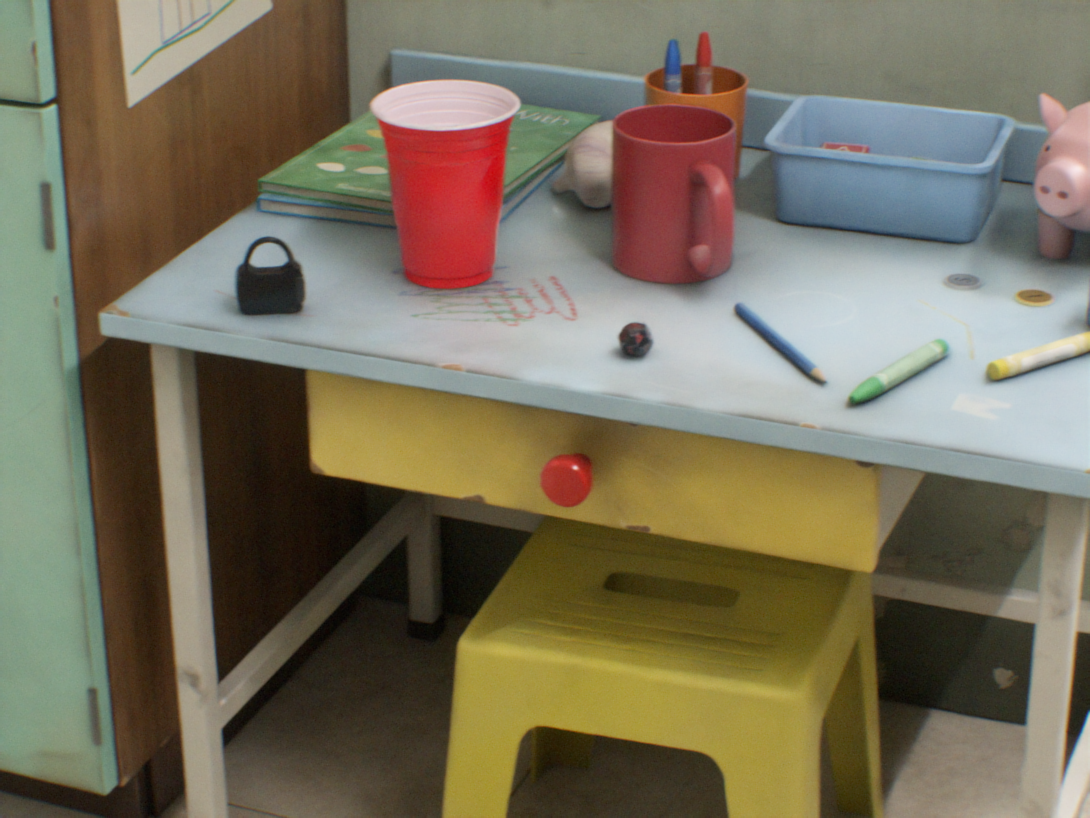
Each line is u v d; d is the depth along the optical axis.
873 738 1.868
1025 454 1.459
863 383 1.520
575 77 1.957
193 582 1.755
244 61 1.877
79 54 1.663
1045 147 1.687
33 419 1.740
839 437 1.490
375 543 2.045
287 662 2.117
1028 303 1.653
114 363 1.769
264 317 1.645
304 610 1.948
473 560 2.194
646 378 1.556
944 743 2.030
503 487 1.614
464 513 2.119
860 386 1.518
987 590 1.968
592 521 1.599
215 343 1.632
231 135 1.877
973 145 1.822
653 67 1.950
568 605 1.733
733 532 1.564
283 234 1.776
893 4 1.858
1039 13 1.819
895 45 1.870
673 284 1.689
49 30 1.628
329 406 1.640
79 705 1.829
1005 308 1.650
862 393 1.514
